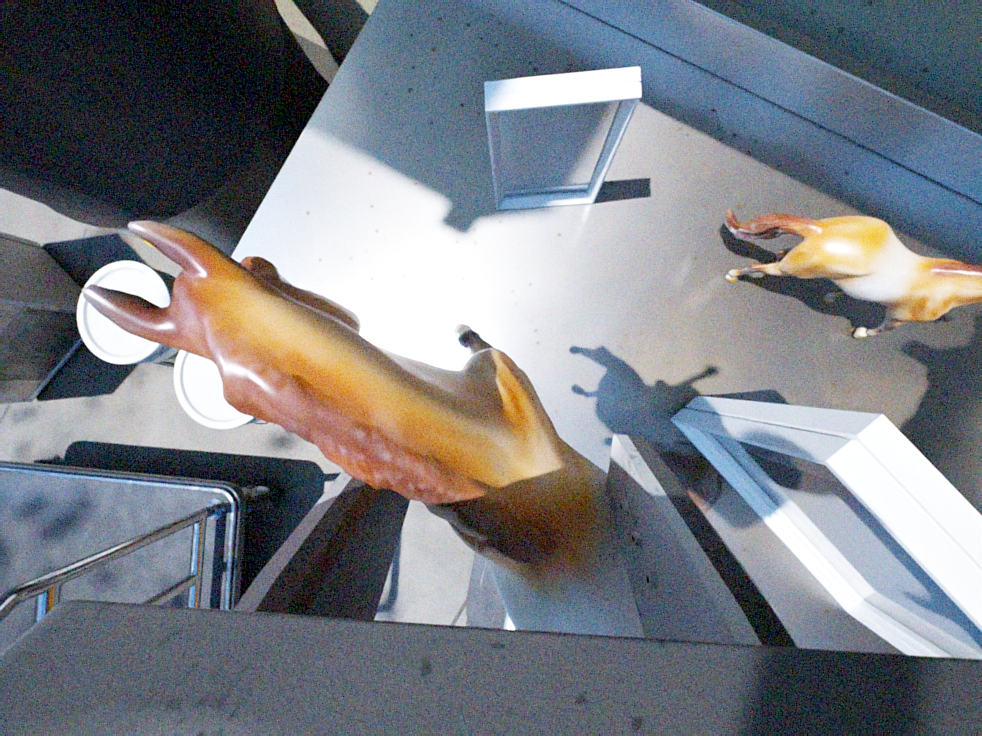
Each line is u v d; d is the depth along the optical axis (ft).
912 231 1.323
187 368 3.447
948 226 1.313
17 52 1.239
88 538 3.677
